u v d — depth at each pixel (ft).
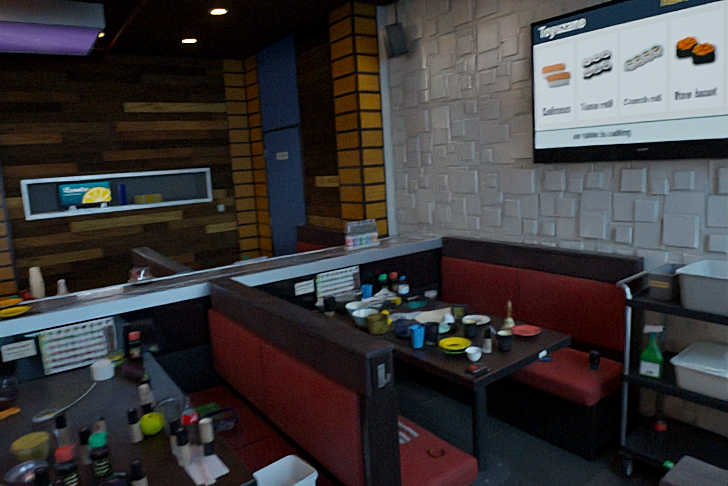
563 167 10.068
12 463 5.226
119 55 16.479
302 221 17.064
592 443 8.475
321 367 5.924
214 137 18.720
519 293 10.643
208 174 18.635
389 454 5.435
